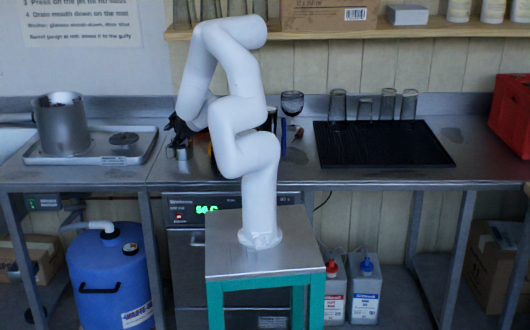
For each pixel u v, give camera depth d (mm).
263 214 1355
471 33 1809
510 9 2034
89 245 2146
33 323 2132
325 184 1716
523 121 1797
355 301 2140
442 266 2429
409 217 2476
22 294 2300
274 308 1979
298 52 2126
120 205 2476
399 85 2181
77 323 2402
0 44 2134
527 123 1770
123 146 1949
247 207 1358
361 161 1809
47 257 2343
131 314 2129
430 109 2210
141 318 2168
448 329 2010
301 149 1934
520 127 1819
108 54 2144
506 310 1863
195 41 1369
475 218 2467
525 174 1728
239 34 1266
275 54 2131
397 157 1828
